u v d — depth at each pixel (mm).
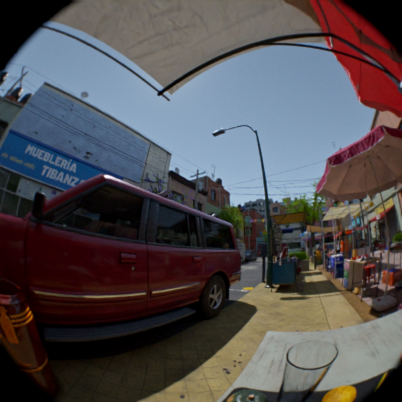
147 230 1417
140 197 1469
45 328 340
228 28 371
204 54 556
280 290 3346
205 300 1903
